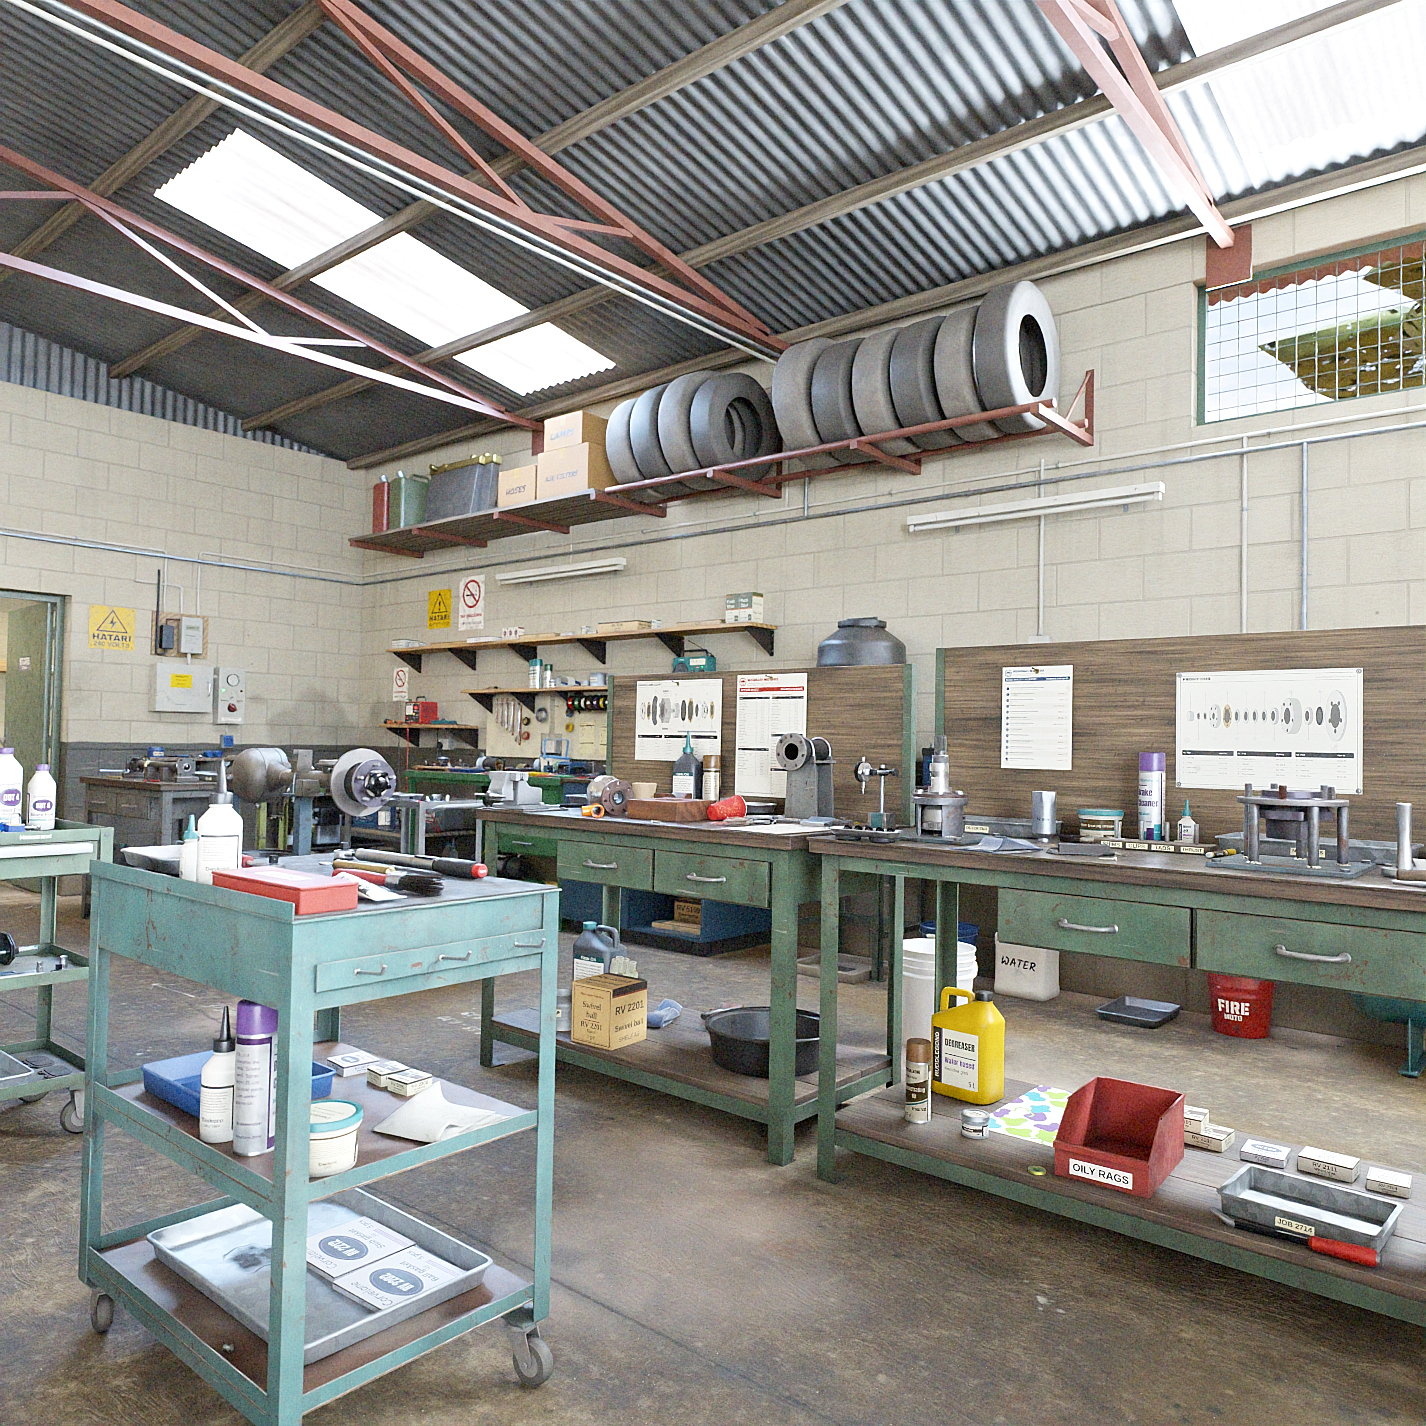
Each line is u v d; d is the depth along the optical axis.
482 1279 1.886
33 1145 2.866
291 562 8.448
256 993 1.575
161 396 7.789
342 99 4.499
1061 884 2.359
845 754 3.442
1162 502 4.733
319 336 6.682
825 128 4.324
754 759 3.673
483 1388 1.831
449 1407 1.777
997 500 5.244
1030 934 2.394
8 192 4.988
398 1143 1.751
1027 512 4.990
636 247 5.313
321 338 6.702
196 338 6.925
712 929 5.591
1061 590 5.019
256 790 5.127
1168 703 2.845
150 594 7.631
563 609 7.286
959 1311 2.111
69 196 5.186
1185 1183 2.365
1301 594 4.332
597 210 4.815
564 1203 2.569
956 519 5.242
